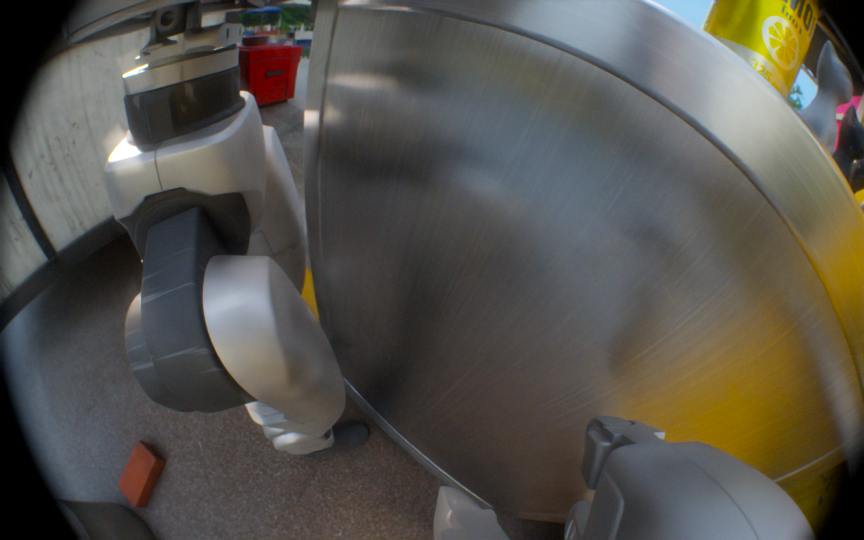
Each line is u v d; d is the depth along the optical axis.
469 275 0.177
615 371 0.136
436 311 0.218
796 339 0.052
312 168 0.241
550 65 0.089
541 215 0.127
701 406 0.102
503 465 0.295
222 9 0.092
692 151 0.070
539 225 0.130
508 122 0.114
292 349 0.127
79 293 0.392
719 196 0.069
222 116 0.109
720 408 0.093
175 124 0.084
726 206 0.068
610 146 0.091
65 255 0.224
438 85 0.125
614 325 0.125
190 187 0.100
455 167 0.145
